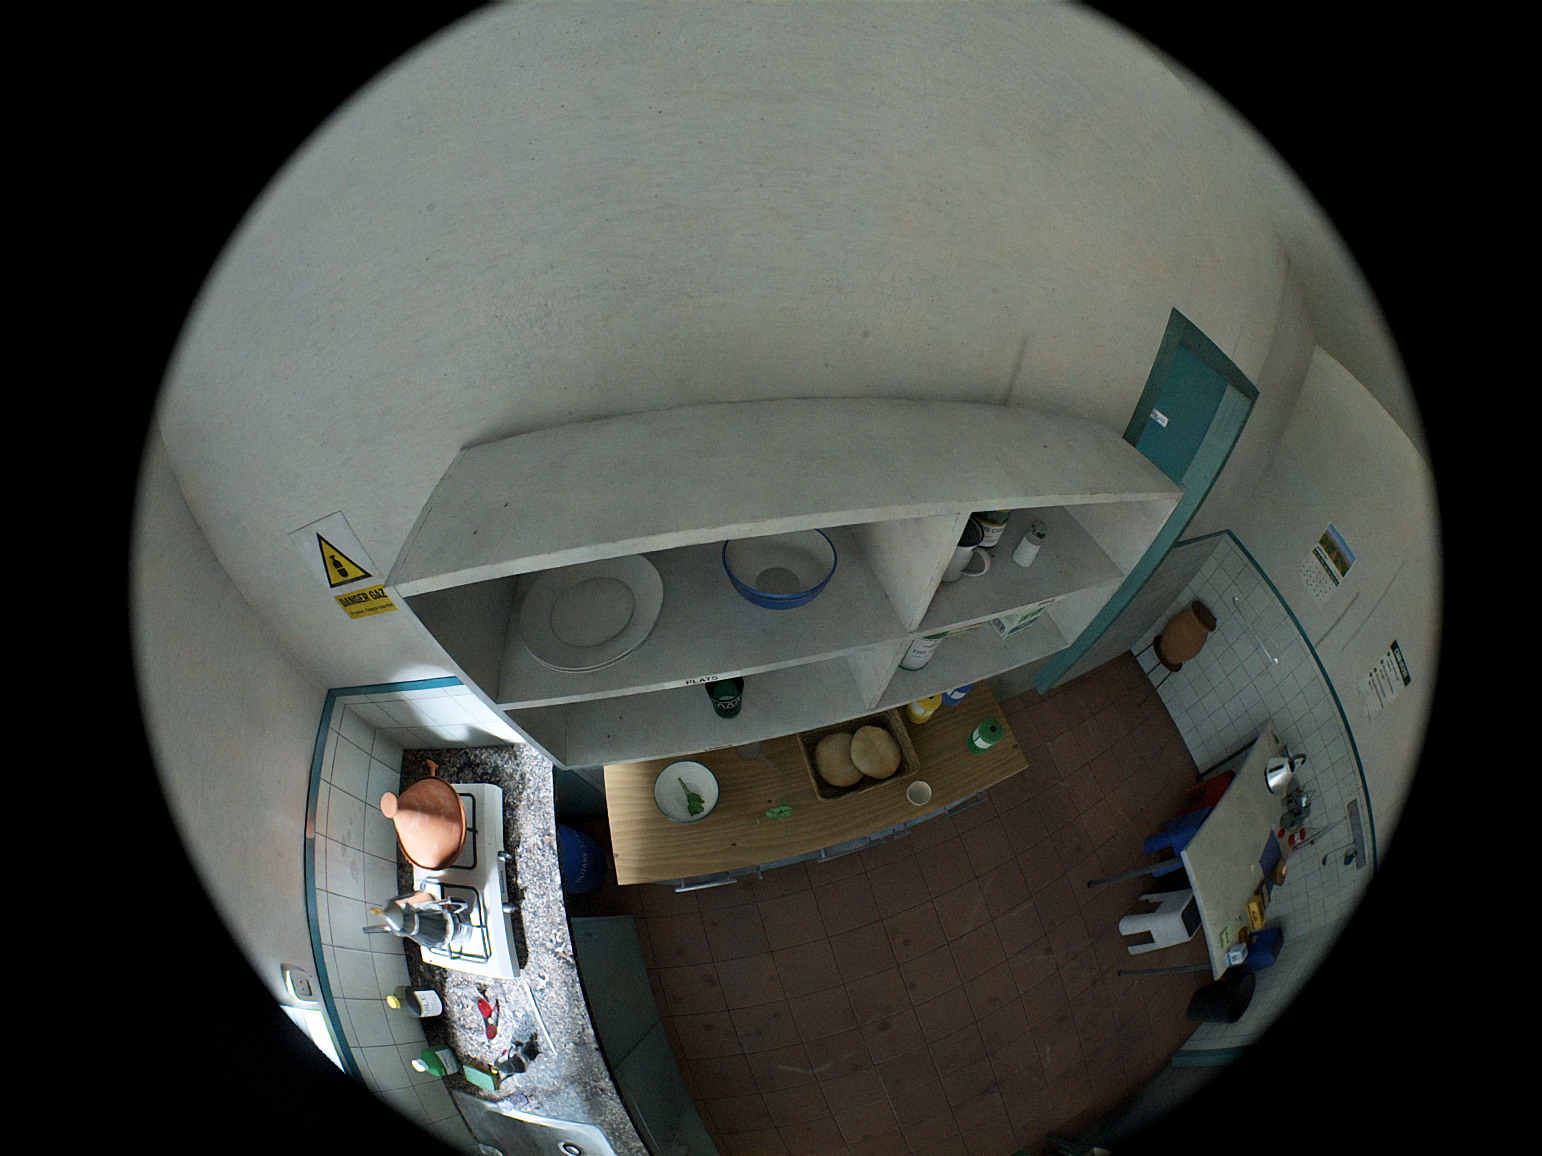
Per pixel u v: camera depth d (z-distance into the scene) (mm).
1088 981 945
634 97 165
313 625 453
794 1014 1039
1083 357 519
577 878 1123
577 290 319
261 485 236
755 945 1269
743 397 477
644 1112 356
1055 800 1712
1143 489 446
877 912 1385
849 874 1513
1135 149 183
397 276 206
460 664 340
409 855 549
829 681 730
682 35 107
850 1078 782
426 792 630
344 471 325
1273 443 964
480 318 296
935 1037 908
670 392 445
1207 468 969
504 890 657
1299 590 984
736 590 509
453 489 334
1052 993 957
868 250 361
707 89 177
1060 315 453
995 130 225
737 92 186
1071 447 494
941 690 726
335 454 301
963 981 1107
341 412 272
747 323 406
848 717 685
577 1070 356
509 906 619
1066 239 350
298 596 395
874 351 467
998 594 576
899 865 1538
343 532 378
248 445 183
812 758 1063
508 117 129
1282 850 579
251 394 146
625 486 337
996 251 371
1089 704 2117
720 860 862
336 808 467
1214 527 1355
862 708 696
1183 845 1151
